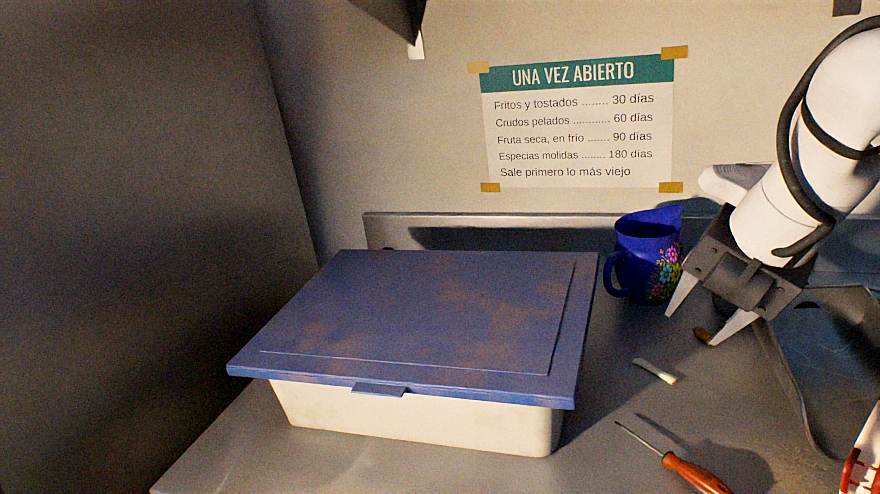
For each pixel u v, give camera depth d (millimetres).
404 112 1073
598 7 891
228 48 975
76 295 733
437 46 1002
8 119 657
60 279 714
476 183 1082
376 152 1128
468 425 665
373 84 1072
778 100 860
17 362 668
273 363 703
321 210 1230
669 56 883
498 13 945
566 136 986
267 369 695
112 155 778
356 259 928
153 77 837
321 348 715
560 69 945
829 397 679
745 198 537
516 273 813
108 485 778
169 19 862
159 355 852
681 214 964
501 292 772
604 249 1025
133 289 810
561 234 1041
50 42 700
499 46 966
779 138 467
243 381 1018
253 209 1037
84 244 742
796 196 464
